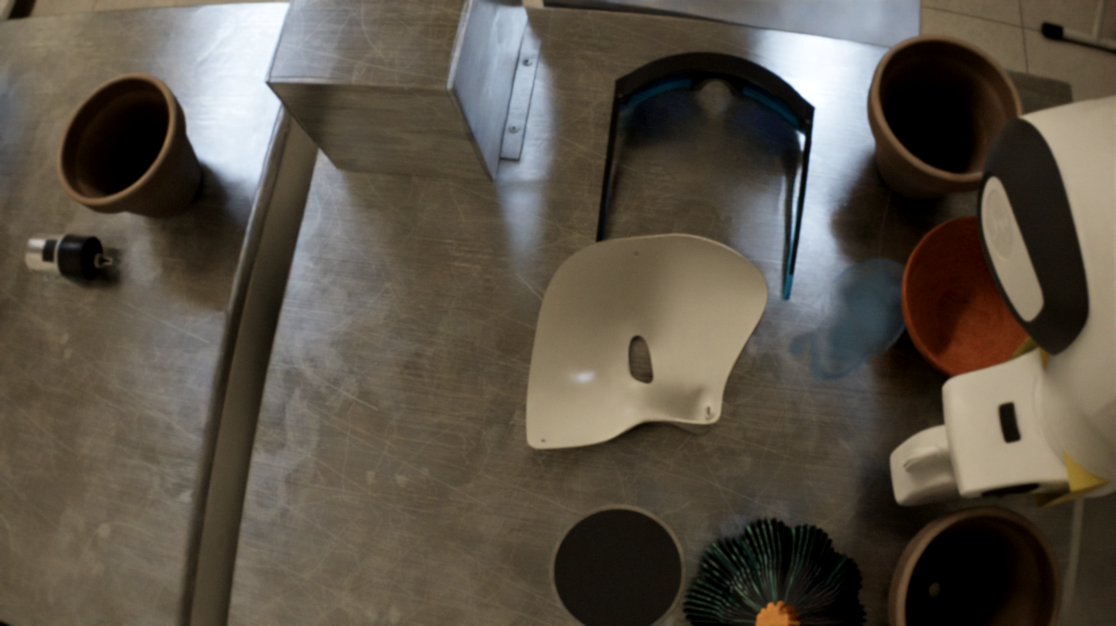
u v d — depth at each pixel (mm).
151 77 611
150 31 741
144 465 643
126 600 619
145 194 600
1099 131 335
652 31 682
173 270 678
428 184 670
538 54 684
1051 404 386
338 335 650
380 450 627
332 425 635
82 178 623
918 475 480
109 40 746
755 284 597
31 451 657
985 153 570
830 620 451
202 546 647
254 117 703
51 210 708
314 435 634
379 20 537
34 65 753
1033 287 354
